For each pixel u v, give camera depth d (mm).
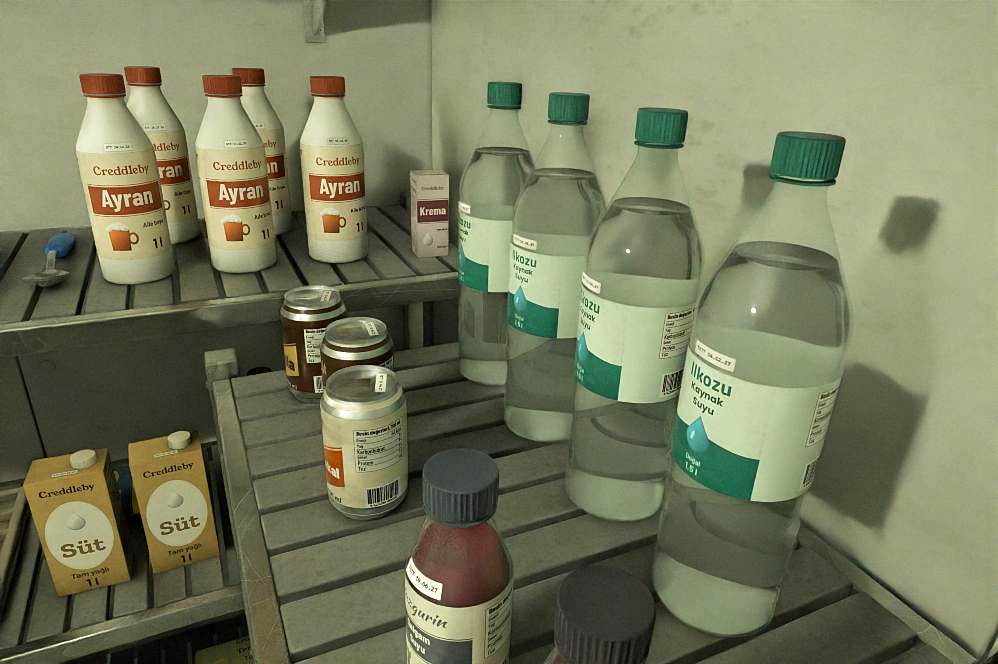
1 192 1036
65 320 737
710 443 397
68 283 835
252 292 829
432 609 335
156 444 959
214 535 1012
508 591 348
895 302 482
